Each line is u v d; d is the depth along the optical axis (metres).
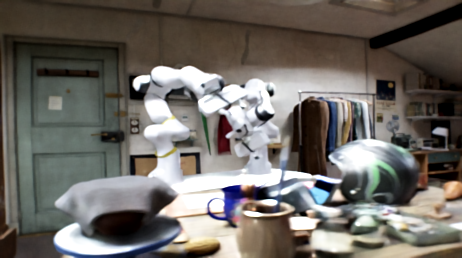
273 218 0.474
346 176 0.921
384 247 0.571
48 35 2.362
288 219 0.492
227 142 2.864
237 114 1.236
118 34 2.552
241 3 2.498
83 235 0.441
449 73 3.650
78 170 2.447
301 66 3.184
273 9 2.631
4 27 2.260
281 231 0.476
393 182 0.852
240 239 0.497
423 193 1.052
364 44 3.484
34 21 2.327
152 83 1.397
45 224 2.352
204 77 1.079
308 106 2.849
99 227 0.434
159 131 1.354
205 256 0.550
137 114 2.577
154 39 2.656
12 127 2.266
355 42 3.437
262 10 2.650
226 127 2.822
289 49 3.134
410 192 0.876
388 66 3.613
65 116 2.415
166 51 2.692
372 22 2.953
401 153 0.885
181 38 2.740
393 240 0.606
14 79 2.275
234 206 0.685
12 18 2.278
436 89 3.630
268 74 3.048
